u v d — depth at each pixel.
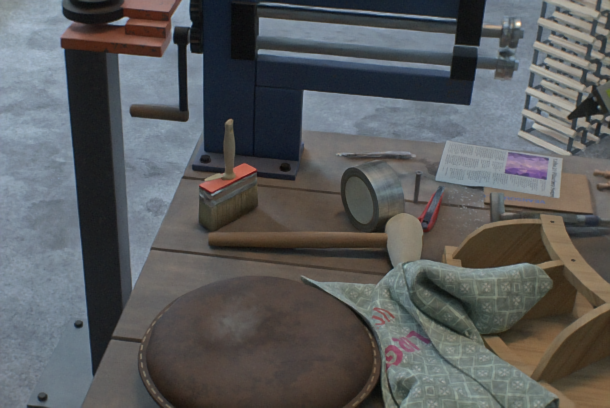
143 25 2.107
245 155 1.835
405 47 4.372
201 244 1.622
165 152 3.564
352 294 1.498
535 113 3.904
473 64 1.672
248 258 1.596
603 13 3.353
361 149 1.892
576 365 1.366
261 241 1.599
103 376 1.361
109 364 1.381
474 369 1.342
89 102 2.173
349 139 1.922
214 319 1.367
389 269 1.583
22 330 2.750
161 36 2.114
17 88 3.930
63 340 2.703
